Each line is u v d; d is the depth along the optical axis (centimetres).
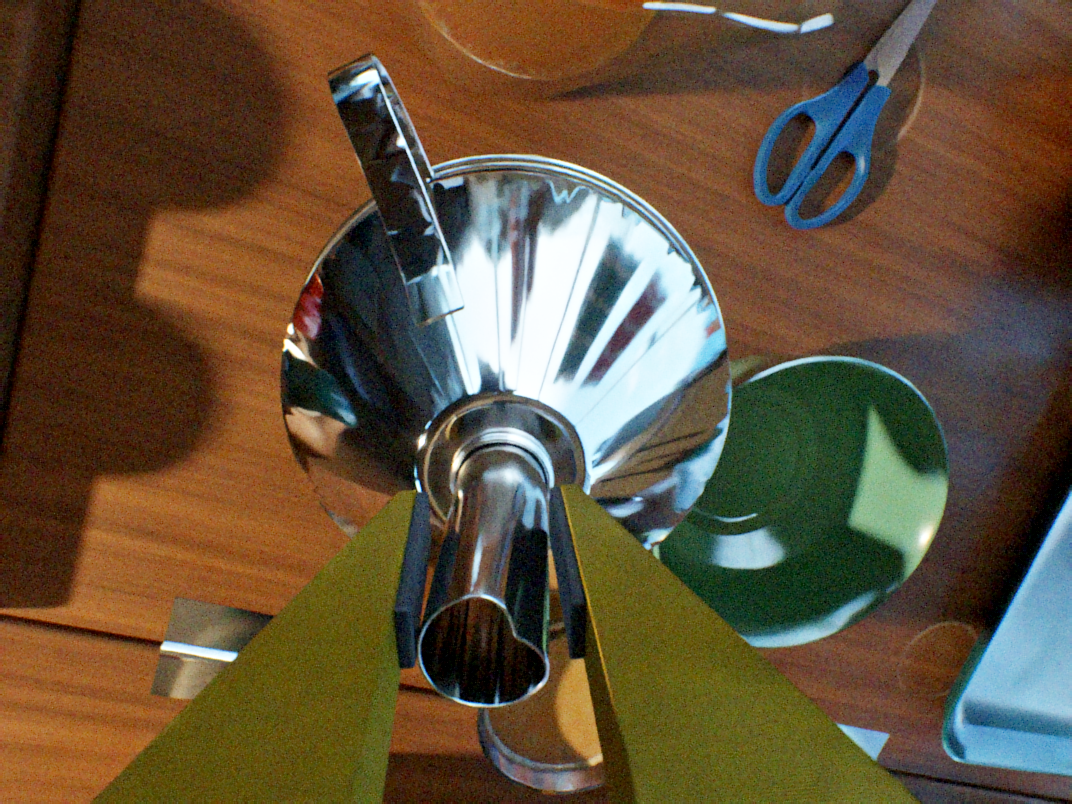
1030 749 47.9
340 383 16.0
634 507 16.7
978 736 46.8
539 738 27.4
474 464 13.0
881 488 35.2
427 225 15.5
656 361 15.9
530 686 9.4
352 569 9.3
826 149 32.7
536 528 11.6
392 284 15.6
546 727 27.3
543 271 15.2
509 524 10.6
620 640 7.9
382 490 15.7
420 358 14.6
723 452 36.6
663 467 16.8
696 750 6.4
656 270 16.5
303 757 6.3
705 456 18.3
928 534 32.6
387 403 14.9
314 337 16.8
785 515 38.2
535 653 9.9
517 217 15.8
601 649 7.7
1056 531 42.8
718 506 37.5
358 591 8.8
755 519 38.0
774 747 6.4
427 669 9.3
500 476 12.2
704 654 7.6
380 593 8.7
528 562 10.5
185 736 6.6
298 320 17.3
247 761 6.3
